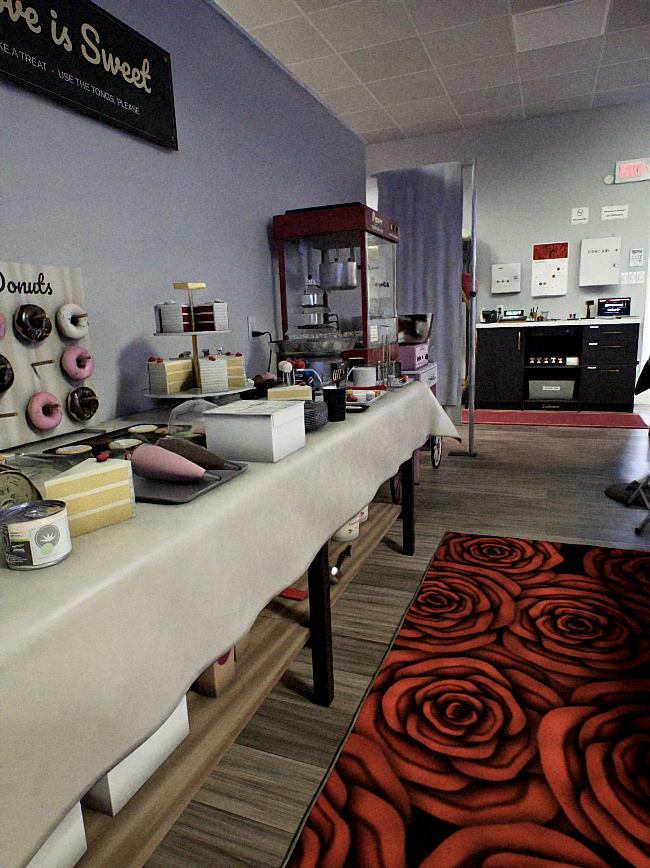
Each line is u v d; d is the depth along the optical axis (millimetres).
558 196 5789
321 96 4931
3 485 783
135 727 680
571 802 1187
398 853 1091
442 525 2774
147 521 803
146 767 1015
